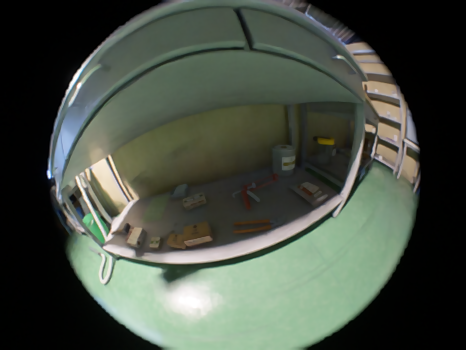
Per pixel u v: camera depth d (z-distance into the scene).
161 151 0.723
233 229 0.443
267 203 0.550
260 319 0.139
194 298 0.251
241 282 0.335
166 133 0.675
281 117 0.800
